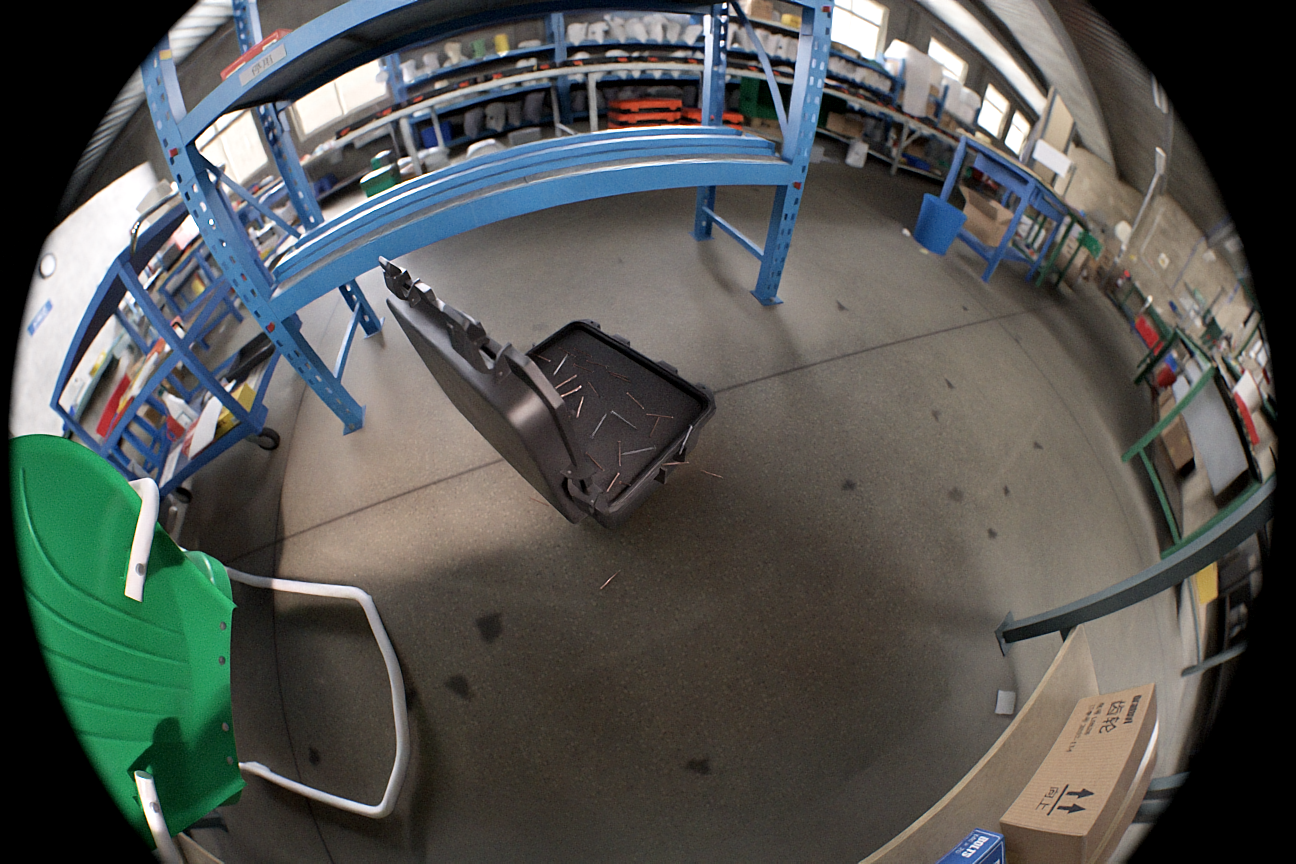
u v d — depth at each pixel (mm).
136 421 509
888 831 325
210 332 1480
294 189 541
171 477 522
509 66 2665
